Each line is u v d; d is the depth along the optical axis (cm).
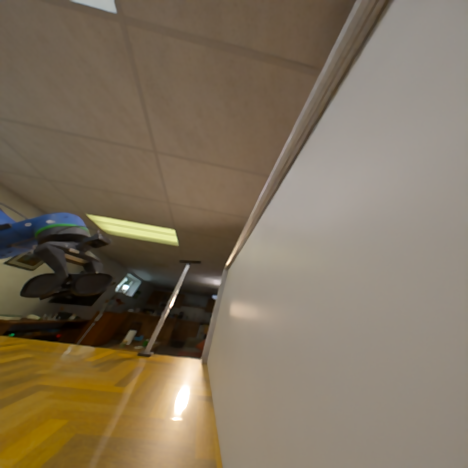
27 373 39.0
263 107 77.5
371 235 10.1
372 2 16.8
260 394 17.4
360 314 9.2
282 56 62.2
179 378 48.6
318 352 11.4
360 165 13.0
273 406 14.5
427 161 8.2
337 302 11.1
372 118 13.3
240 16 55.2
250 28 57.2
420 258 7.3
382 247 9.2
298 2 51.5
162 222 189.3
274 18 54.8
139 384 41.3
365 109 14.6
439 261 6.6
